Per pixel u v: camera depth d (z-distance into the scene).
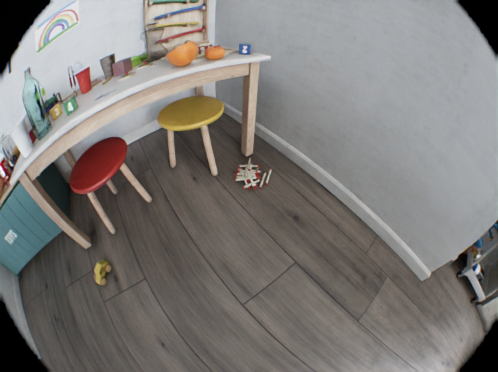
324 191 0.858
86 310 0.381
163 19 0.573
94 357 0.242
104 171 0.466
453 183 0.339
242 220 0.740
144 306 0.475
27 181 0.223
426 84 0.297
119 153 0.521
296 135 0.882
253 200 0.804
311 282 0.587
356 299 0.532
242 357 0.404
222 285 0.570
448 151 0.325
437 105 0.299
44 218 0.413
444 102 0.270
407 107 0.398
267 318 0.502
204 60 0.514
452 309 0.353
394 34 0.280
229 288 0.565
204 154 0.973
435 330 0.321
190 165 0.916
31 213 0.334
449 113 0.271
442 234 0.419
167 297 0.515
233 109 1.176
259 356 0.409
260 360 0.398
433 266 0.474
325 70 0.572
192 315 0.488
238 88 1.034
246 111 0.780
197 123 0.636
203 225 0.713
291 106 0.809
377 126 0.530
